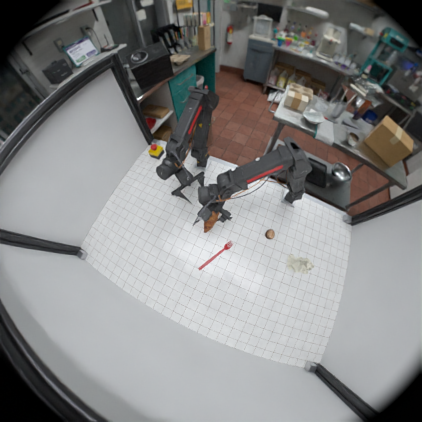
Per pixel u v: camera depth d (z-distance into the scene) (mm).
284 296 602
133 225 716
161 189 790
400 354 215
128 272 633
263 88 2577
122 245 679
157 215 737
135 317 447
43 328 183
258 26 1733
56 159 421
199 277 635
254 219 733
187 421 156
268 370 413
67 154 457
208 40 1311
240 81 2660
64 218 536
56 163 426
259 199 772
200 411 187
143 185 799
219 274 641
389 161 772
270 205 760
